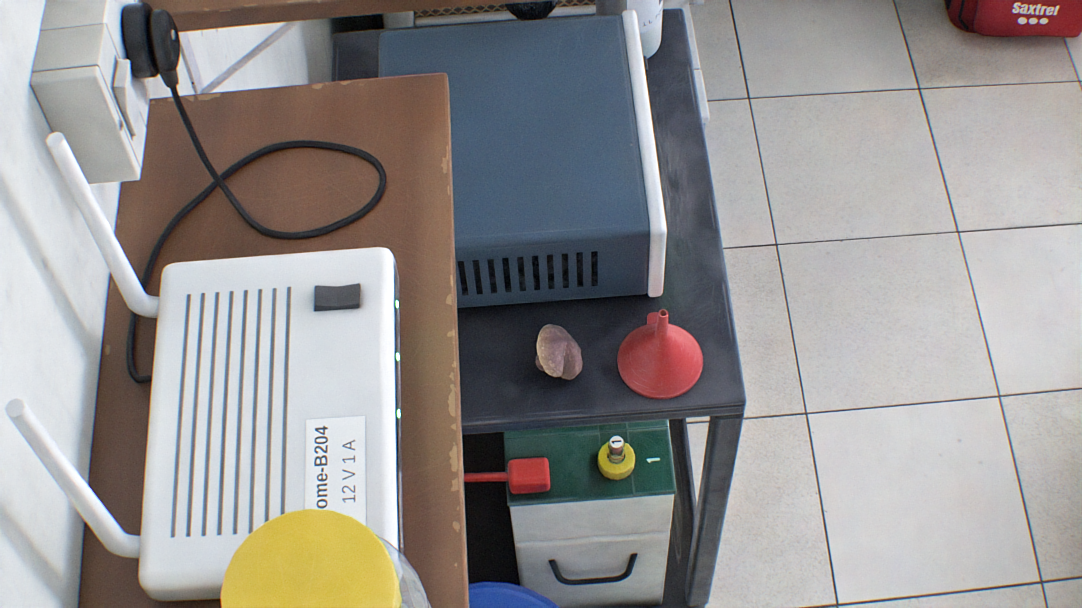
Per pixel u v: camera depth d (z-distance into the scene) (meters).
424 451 0.745
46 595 0.660
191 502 0.698
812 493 2.041
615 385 1.398
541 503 1.592
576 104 1.426
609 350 1.419
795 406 2.118
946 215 2.291
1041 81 2.438
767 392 2.132
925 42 2.492
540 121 1.416
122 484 0.740
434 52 1.470
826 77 2.454
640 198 1.362
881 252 2.257
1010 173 2.333
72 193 0.676
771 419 2.108
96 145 0.734
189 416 0.724
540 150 1.397
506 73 1.451
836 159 2.359
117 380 0.774
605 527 1.661
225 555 0.682
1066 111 2.400
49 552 0.671
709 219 1.499
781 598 1.958
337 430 0.717
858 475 2.053
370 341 0.744
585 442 1.626
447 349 0.777
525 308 1.449
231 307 0.758
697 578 1.766
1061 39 2.489
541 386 1.400
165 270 0.774
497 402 1.393
